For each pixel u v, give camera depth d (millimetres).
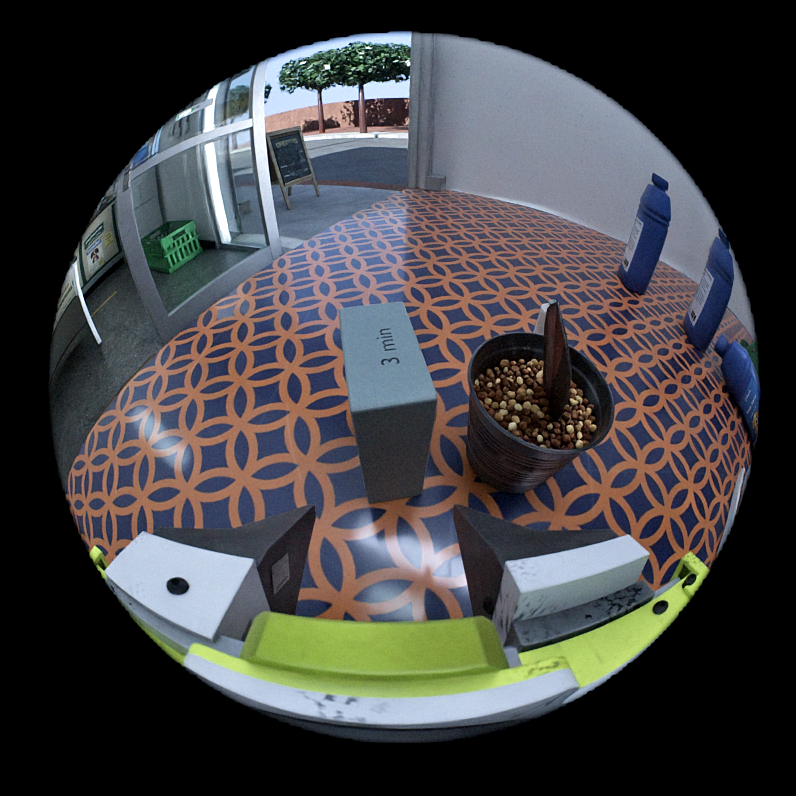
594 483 205
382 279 377
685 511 178
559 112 430
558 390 157
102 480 182
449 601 157
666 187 267
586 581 54
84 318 1258
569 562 60
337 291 358
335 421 240
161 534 65
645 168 413
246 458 215
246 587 54
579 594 54
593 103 351
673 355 309
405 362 140
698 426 235
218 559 59
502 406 182
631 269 386
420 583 164
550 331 146
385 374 135
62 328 1255
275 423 236
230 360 282
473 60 393
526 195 626
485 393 188
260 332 309
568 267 431
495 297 358
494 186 640
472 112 519
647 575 150
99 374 1232
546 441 163
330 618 148
